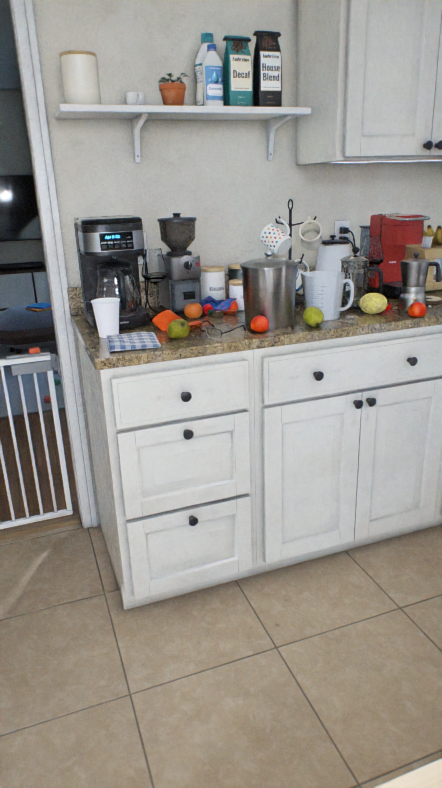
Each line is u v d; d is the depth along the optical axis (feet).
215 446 5.680
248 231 7.366
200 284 6.745
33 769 4.575
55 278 6.688
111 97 6.327
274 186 7.300
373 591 6.437
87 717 5.013
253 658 5.579
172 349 5.266
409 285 6.370
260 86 6.312
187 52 6.454
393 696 5.113
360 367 5.989
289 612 6.164
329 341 5.837
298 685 5.268
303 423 5.990
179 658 5.610
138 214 6.819
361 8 5.905
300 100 6.950
